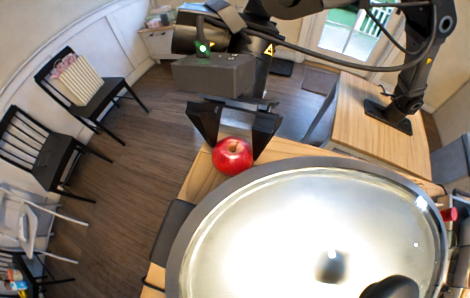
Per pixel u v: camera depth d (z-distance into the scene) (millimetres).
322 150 343
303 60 1682
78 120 1067
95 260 788
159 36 1268
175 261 100
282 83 1489
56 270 661
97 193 1023
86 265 755
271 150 344
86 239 853
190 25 136
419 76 207
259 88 202
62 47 610
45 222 788
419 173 330
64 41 591
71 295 581
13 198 485
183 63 124
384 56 1171
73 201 978
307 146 348
